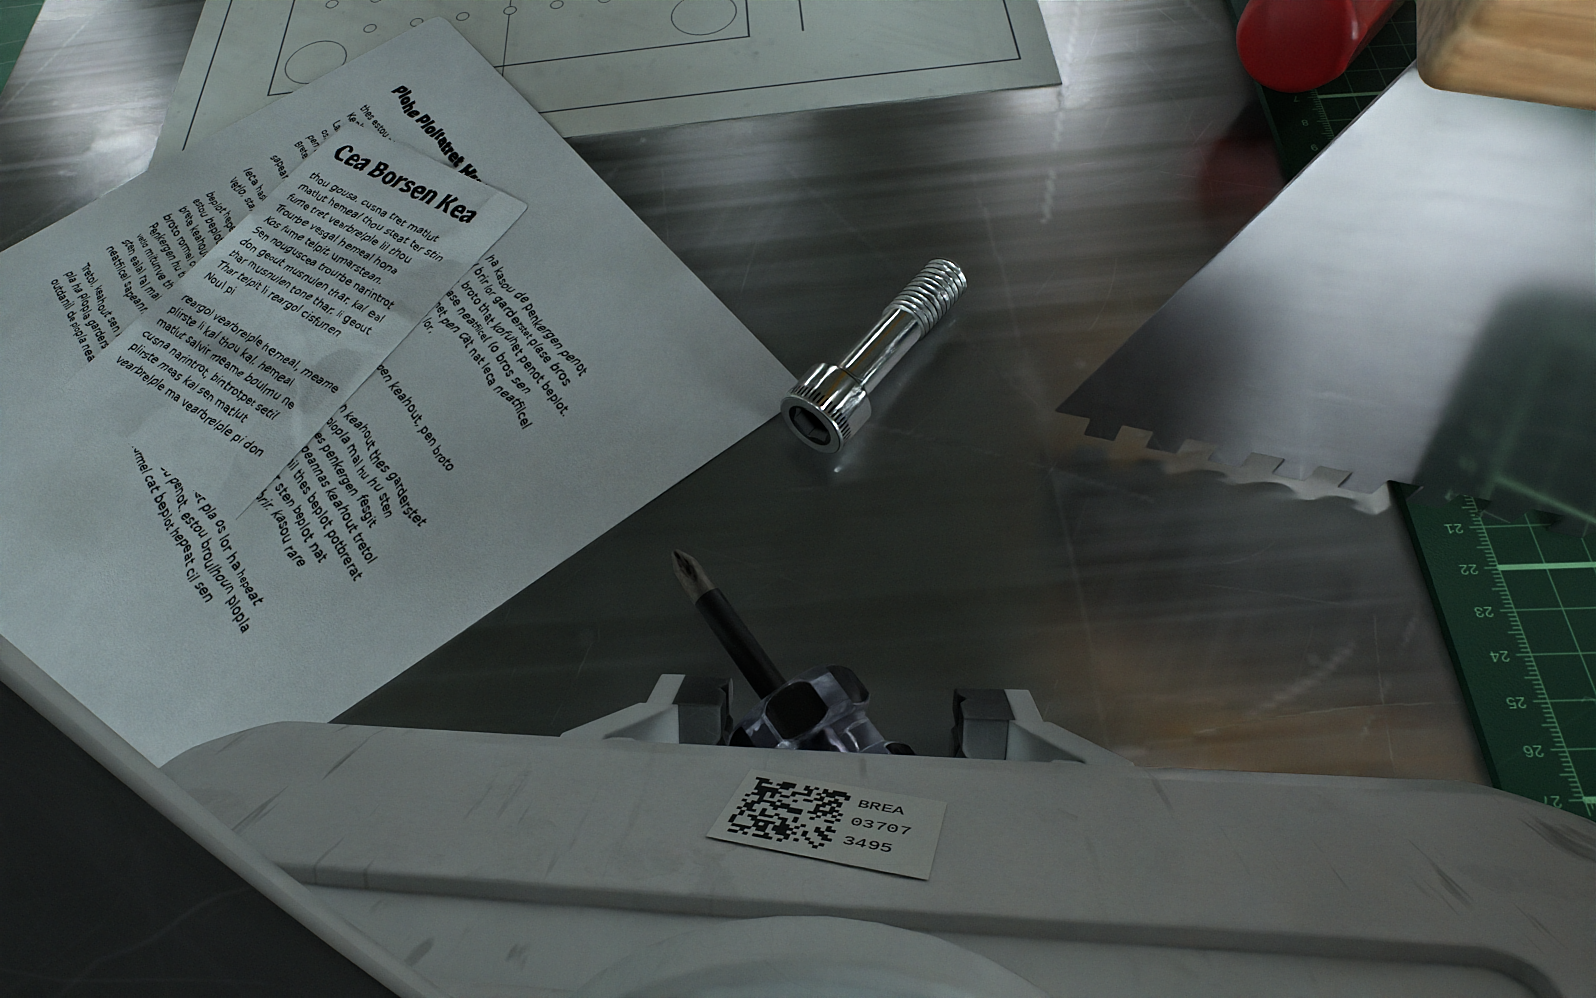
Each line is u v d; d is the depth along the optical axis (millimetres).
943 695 196
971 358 233
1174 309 171
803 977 71
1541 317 148
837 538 214
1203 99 265
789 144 272
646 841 111
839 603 207
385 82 300
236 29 321
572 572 217
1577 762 176
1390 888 101
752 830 113
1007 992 73
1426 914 97
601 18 305
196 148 294
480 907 102
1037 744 157
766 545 215
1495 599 191
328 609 218
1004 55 279
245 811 116
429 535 224
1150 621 199
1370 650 192
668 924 100
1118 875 104
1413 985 90
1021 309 238
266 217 277
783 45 290
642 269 255
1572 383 158
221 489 235
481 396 241
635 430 232
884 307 242
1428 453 186
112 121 306
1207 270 160
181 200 284
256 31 319
